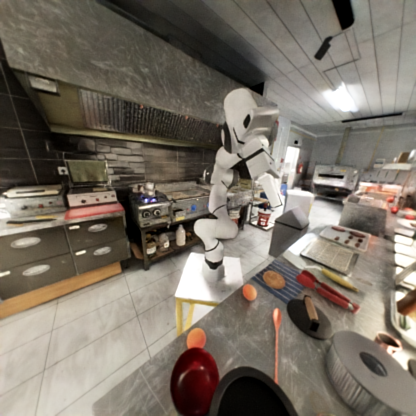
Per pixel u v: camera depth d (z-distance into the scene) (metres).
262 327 0.509
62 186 1.716
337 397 0.362
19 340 1.138
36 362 1.021
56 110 1.431
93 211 1.525
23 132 1.495
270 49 1.859
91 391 0.905
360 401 0.330
